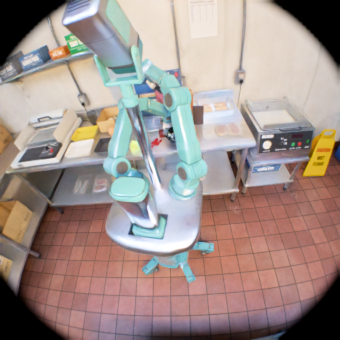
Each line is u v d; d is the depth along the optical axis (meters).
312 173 1.967
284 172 1.863
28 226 1.807
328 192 1.812
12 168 1.480
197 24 1.217
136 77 0.519
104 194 1.964
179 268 1.572
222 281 1.447
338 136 2.037
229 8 1.123
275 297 1.287
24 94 1.589
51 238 1.938
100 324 1.324
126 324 1.313
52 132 1.569
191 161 0.743
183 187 0.822
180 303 1.380
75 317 1.369
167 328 1.266
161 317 1.326
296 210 1.752
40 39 1.218
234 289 1.389
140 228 0.793
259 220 1.755
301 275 1.351
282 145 1.397
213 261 1.569
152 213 0.693
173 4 1.098
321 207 1.717
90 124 1.749
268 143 1.416
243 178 1.894
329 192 1.810
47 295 1.511
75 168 2.331
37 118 1.557
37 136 1.574
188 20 1.201
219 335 1.180
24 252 1.599
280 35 1.239
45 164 1.431
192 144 0.728
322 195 1.804
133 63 0.491
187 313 1.323
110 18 0.341
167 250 0.755
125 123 0.843
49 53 1.160
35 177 2.341
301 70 1.450
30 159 1.402
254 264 1.493
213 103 1.650
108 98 1.688
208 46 1.345
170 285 1.486
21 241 1.681
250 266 1.488
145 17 1.181
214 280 1.462
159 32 1.265
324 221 1.614
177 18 1.190
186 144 0.718
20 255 1.579
